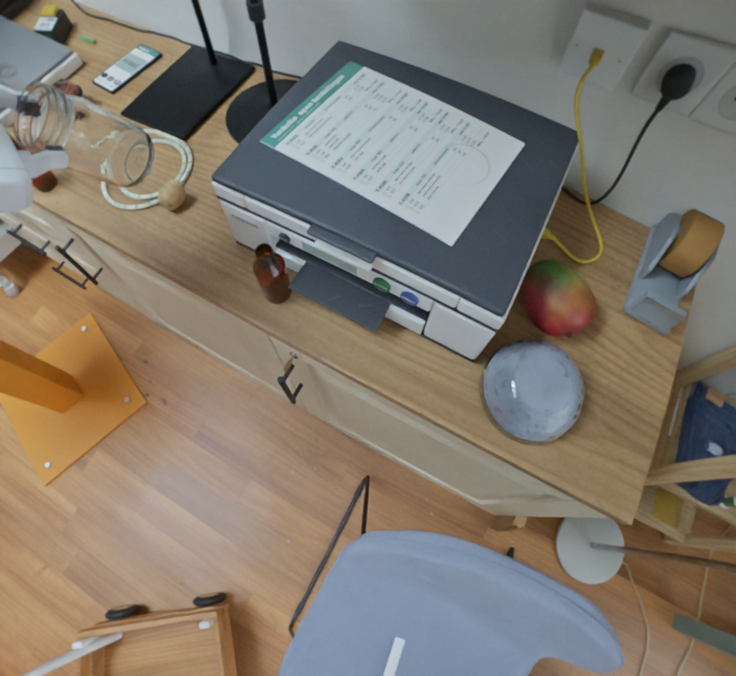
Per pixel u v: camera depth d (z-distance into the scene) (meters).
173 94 0.810
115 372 1.439
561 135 0.568
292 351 0.701
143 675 1.074
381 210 0.517
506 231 0.509
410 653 0.785
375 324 0.590
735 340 0.823
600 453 0.580
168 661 1.087
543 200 0.527
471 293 0.479
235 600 1.209
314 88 0.596
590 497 0.560
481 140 0.558
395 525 1.290
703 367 0.898
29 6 0.940
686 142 0.566
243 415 1.405
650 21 0.473
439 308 0.536
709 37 0.462
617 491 0.562
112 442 1.367
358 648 0.786
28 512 1.283
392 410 0.719
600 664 0.537
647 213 0.699
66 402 1.362
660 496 1.214
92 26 0.915
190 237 0.700
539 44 0.560
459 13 0.578
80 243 0.885
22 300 1.551
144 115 0.790
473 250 0.499
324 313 0.652
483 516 1.298
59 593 1.203
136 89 0.835
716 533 1.269
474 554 0.515
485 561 0.508
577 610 0.490
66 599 1.197
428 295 0.525
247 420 1.399
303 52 0.778
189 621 1.124
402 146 0.552
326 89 0.592
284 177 0.535
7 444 1.358
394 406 0.668
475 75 0.653
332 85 0.595
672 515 1.194
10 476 1.322
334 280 0.613
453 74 0.671
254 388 1.436
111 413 1.389
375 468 1.349
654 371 0.622
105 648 1.095
